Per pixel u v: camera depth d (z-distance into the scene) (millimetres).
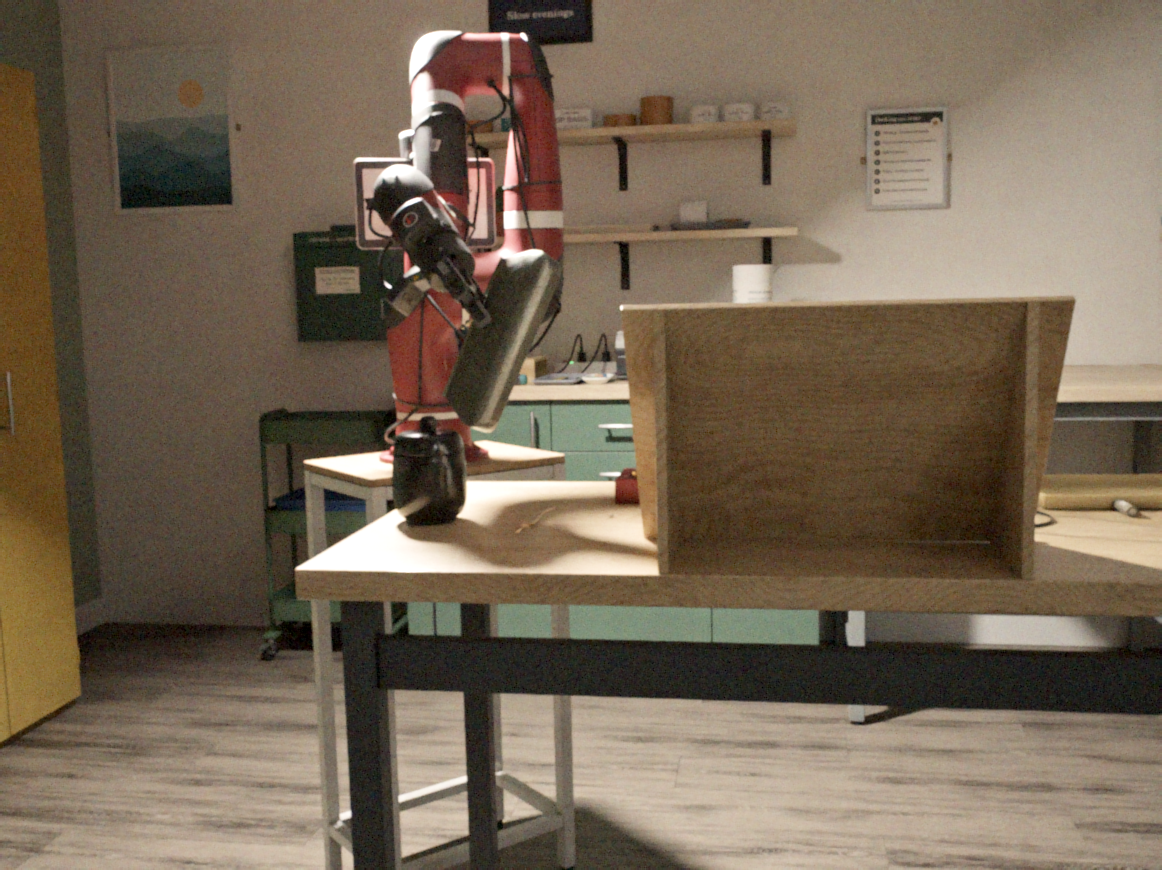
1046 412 1215
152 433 4124
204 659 3763
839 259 3669
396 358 2124
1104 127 3498
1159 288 3526
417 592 1268
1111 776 2707
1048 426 1225
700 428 1286
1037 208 3556
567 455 3291
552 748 2957
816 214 3665
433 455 1492
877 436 1262
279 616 3730
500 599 1254
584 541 1395
